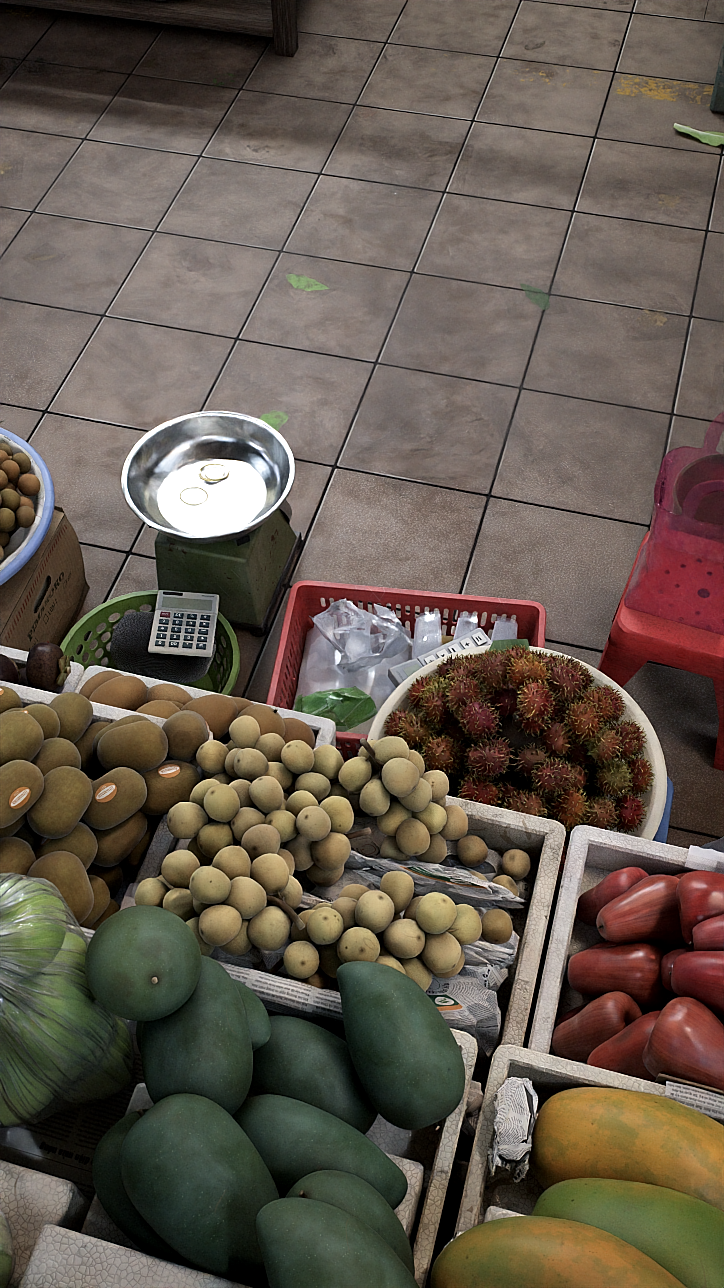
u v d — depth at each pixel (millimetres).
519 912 1317
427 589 2209
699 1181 904
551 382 2514
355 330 2619
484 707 1497
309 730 1614
